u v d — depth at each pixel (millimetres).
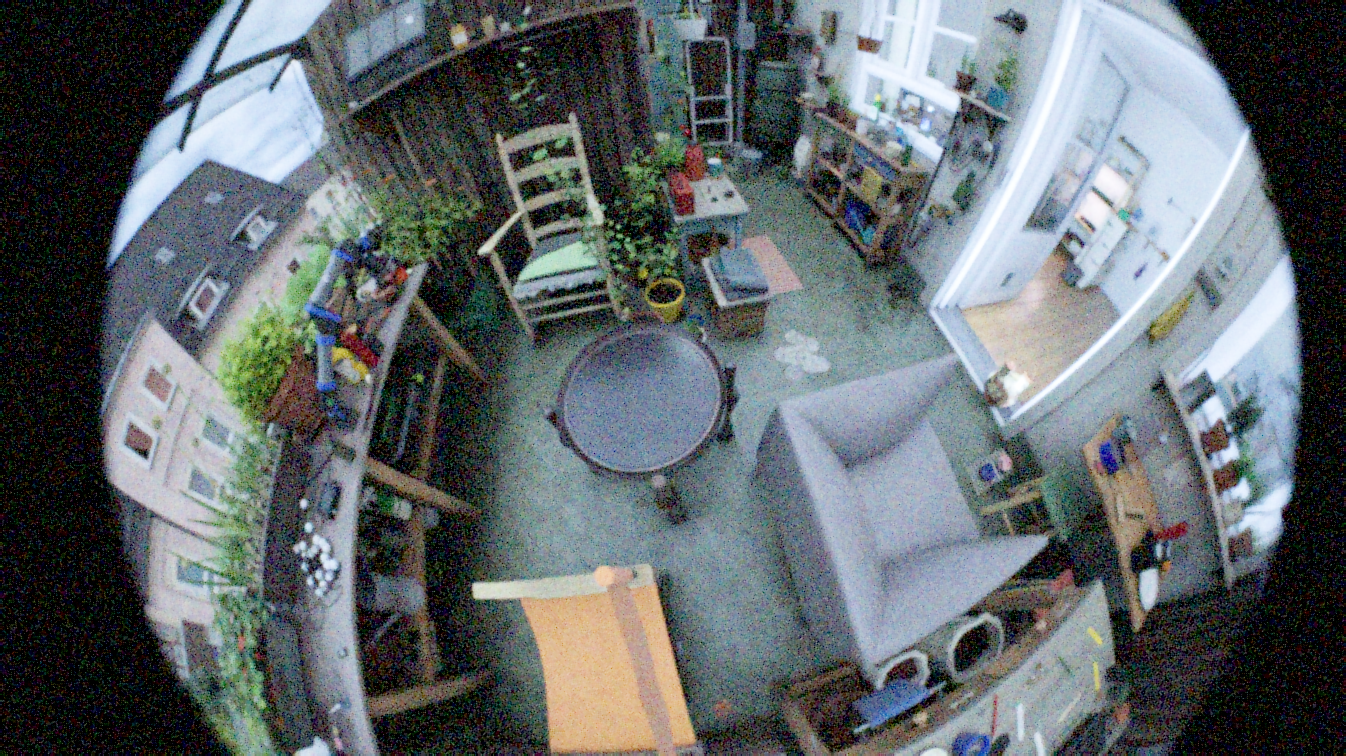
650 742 603
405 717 612
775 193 2780
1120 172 1444
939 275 1762
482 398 1729
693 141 1635
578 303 2087
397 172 1258
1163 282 424
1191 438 314
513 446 1571
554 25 976
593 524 1369
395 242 1167
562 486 1462
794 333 1883
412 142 1167
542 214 1878
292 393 627
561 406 1038
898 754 330
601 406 1046
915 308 1991
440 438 1498
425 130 1152
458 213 1480
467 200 1606
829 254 2283
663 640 822
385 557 908
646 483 1467
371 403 824
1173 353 424
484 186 1572
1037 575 1027
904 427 906
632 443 977
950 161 1370
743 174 3006
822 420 848
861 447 890
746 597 1192
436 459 1360
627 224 2106
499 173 1544
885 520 877
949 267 1664
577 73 1226
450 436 1601
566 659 775
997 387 1457
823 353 1812
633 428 1003
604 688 729
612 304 1773
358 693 342
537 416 1660
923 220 1659
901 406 871
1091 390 871
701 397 1052
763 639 1094
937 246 1717
